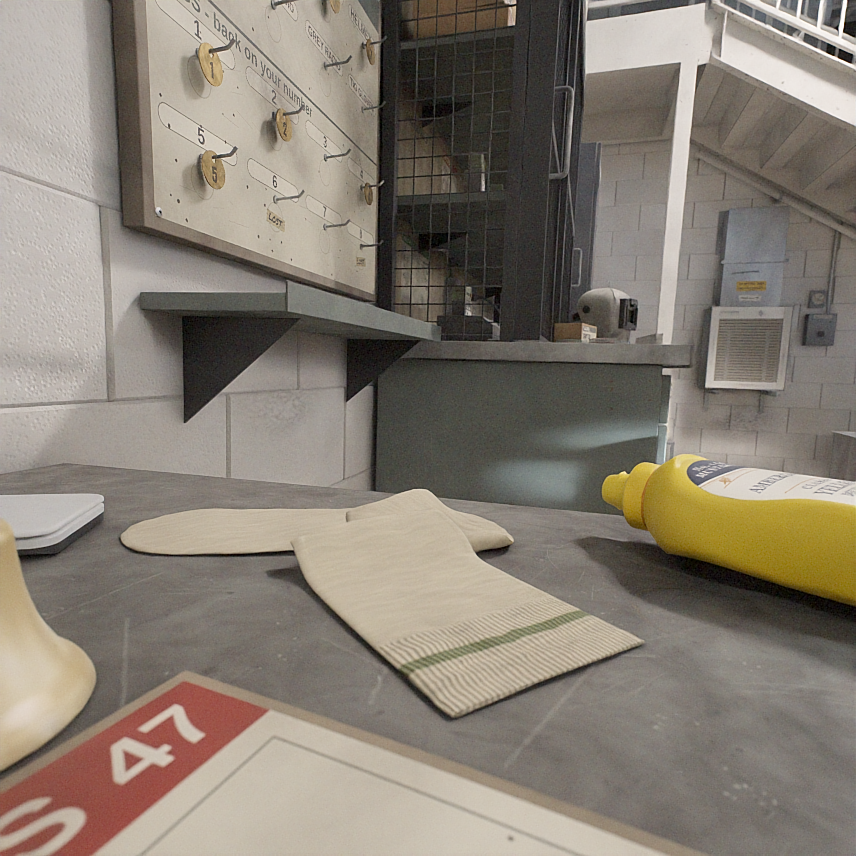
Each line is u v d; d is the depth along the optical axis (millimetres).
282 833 124
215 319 695
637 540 350
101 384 602
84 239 574
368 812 130
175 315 701
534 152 1194
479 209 1328
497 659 197
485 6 1257
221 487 458
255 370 873
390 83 1264
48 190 537
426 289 1698
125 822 126
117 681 183
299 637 214
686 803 140
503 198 1250
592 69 3636
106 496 419
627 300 2465
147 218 610
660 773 149
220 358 698
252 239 793
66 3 548
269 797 133
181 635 214
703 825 134
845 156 3677
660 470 319
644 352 1153
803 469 4589
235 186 751
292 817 128
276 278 917
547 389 1232
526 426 1252
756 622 242
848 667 208
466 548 301
